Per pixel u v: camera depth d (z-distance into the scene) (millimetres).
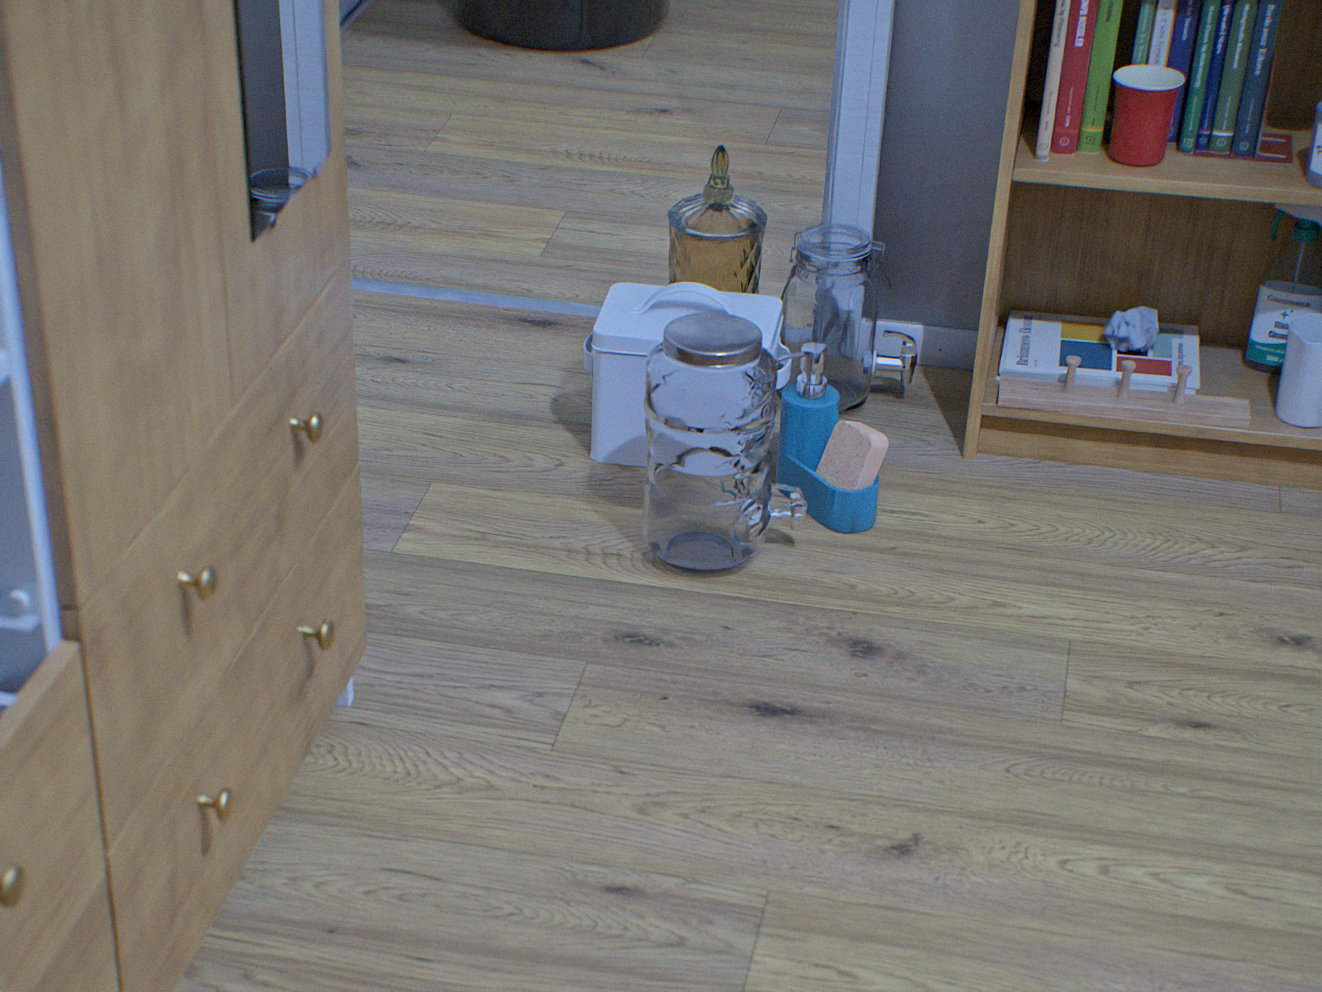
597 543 3223
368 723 2854
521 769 2782
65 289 1860
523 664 2969
